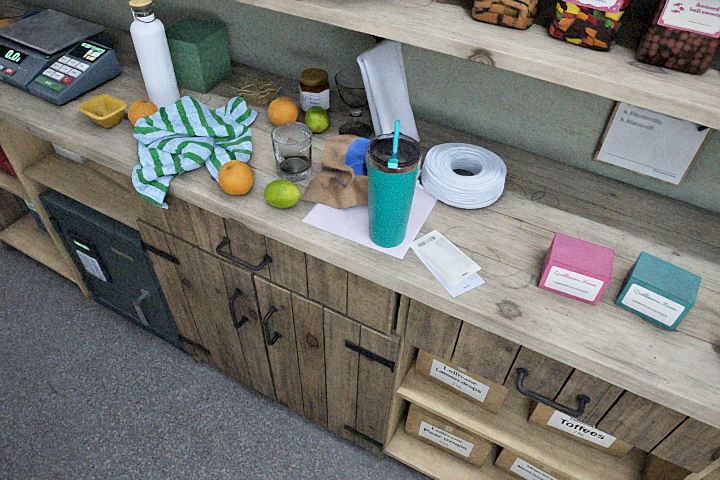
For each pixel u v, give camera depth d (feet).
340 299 3.406
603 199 3.462
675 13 2.268
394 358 3.539
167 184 3.443
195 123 3.621
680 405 2.471
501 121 3.794
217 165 3.537
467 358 3.136
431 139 3.894
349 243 3.092
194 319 4.873
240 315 4.297
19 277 6.569
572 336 2.664
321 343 3.919
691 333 2.696
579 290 2.778
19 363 5.686
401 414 4.895
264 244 3.434
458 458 4.794
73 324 6.090
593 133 3.507
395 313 3.544
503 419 3.912
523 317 2.743
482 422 3.891
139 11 3.485
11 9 5.498
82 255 5.379
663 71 2.427
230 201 3.326
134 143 3.748
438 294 2.839
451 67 3.712
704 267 3.042
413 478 4.967
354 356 3.805
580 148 3.624
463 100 3.836
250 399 5.501
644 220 3.325
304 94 3.916
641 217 3.345
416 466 4.731
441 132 3.966
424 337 3.219
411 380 4.128
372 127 3.983
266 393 5.180
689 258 3.091
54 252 6.463
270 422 5.326
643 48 2.436
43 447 5.029
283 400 5.075
